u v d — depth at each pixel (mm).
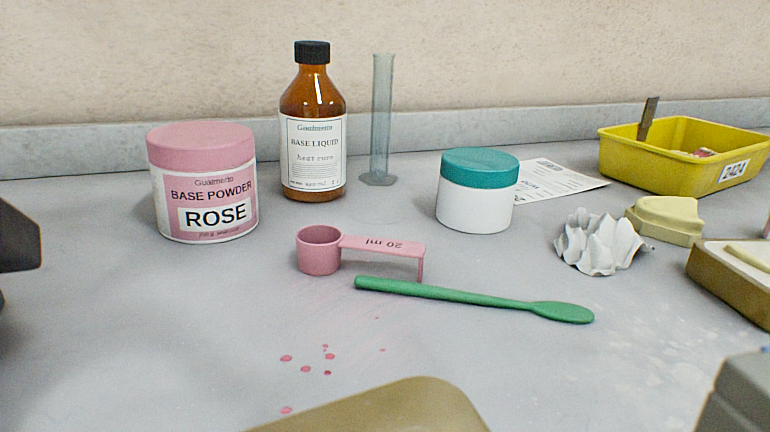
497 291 359
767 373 133
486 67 654
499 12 630
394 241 366
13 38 466
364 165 589
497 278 375
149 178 518
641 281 382
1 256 209
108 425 238
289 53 560
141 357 280
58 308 316
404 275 373
